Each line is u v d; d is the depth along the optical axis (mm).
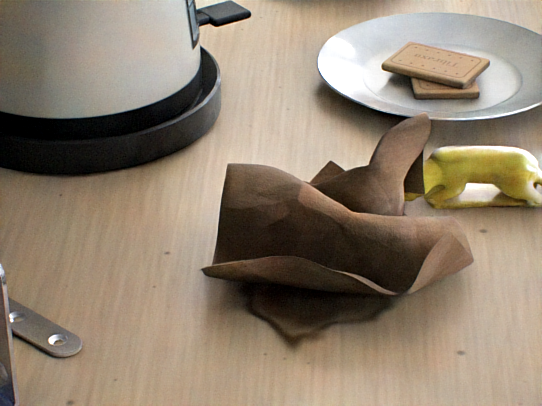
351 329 799
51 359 778
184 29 957
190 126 963
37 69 919
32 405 747
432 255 785
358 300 820
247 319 807
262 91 1035
